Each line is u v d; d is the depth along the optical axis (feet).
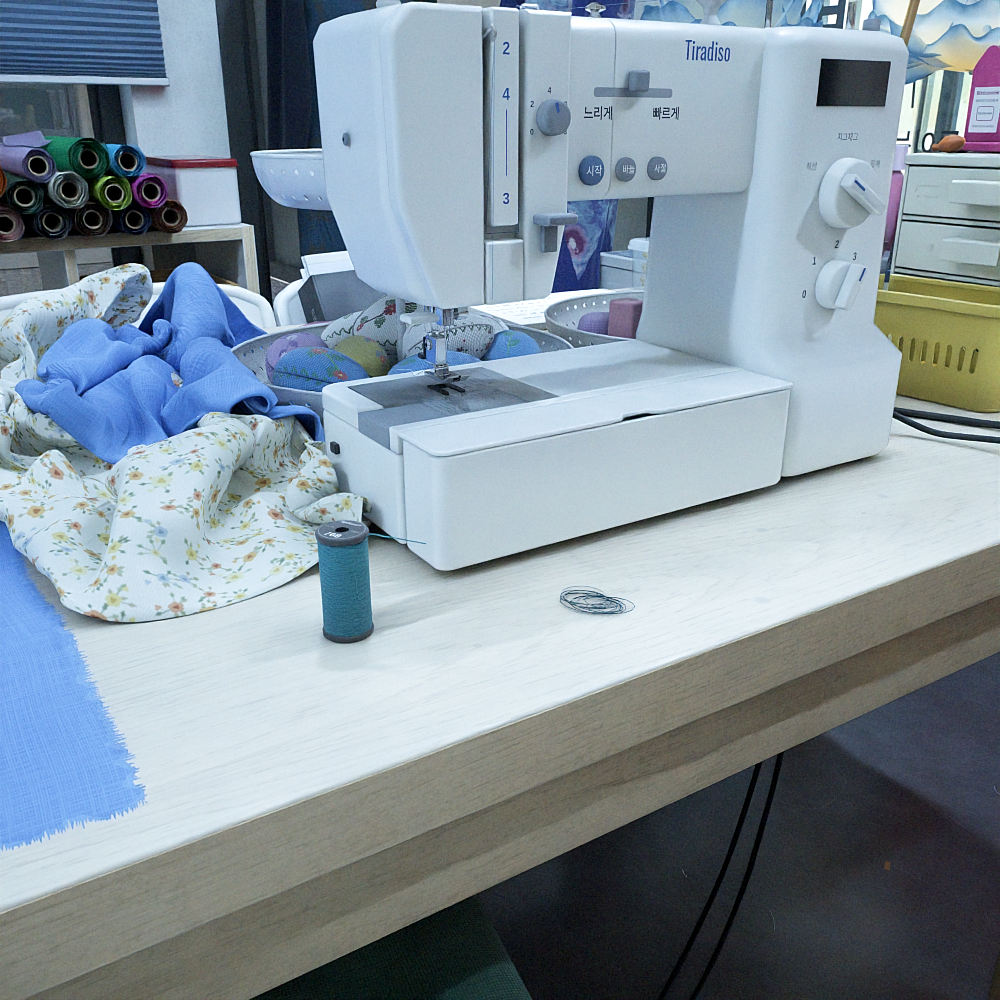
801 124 2.048
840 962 3.985
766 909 4.252
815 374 2.171
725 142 2.049
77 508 1.904
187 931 1.285
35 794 1.222
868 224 2.255
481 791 1.385
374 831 1.300
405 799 1.312
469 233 1.768
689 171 2.022
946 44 6.115
